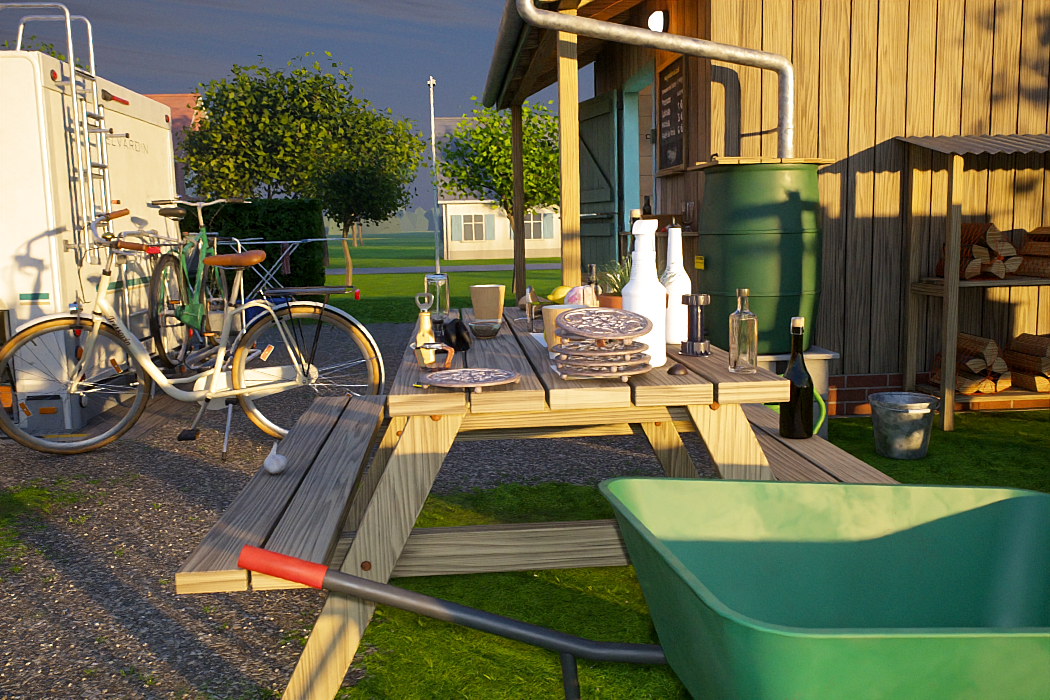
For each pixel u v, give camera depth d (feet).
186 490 12.384
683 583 3.652
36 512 11.614
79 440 15.639
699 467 13.018
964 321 16.167
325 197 83.249
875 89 15.526
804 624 4.902
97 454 14.611
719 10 15.103
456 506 11.462
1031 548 5.178
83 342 17.401
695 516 4.921
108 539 10.521
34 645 7.837
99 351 18.166
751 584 4.895
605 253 24.106
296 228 38.993
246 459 14.070
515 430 10.340
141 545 10.293
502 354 6.868
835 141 15.582
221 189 125.712
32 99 15.948
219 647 7.719
